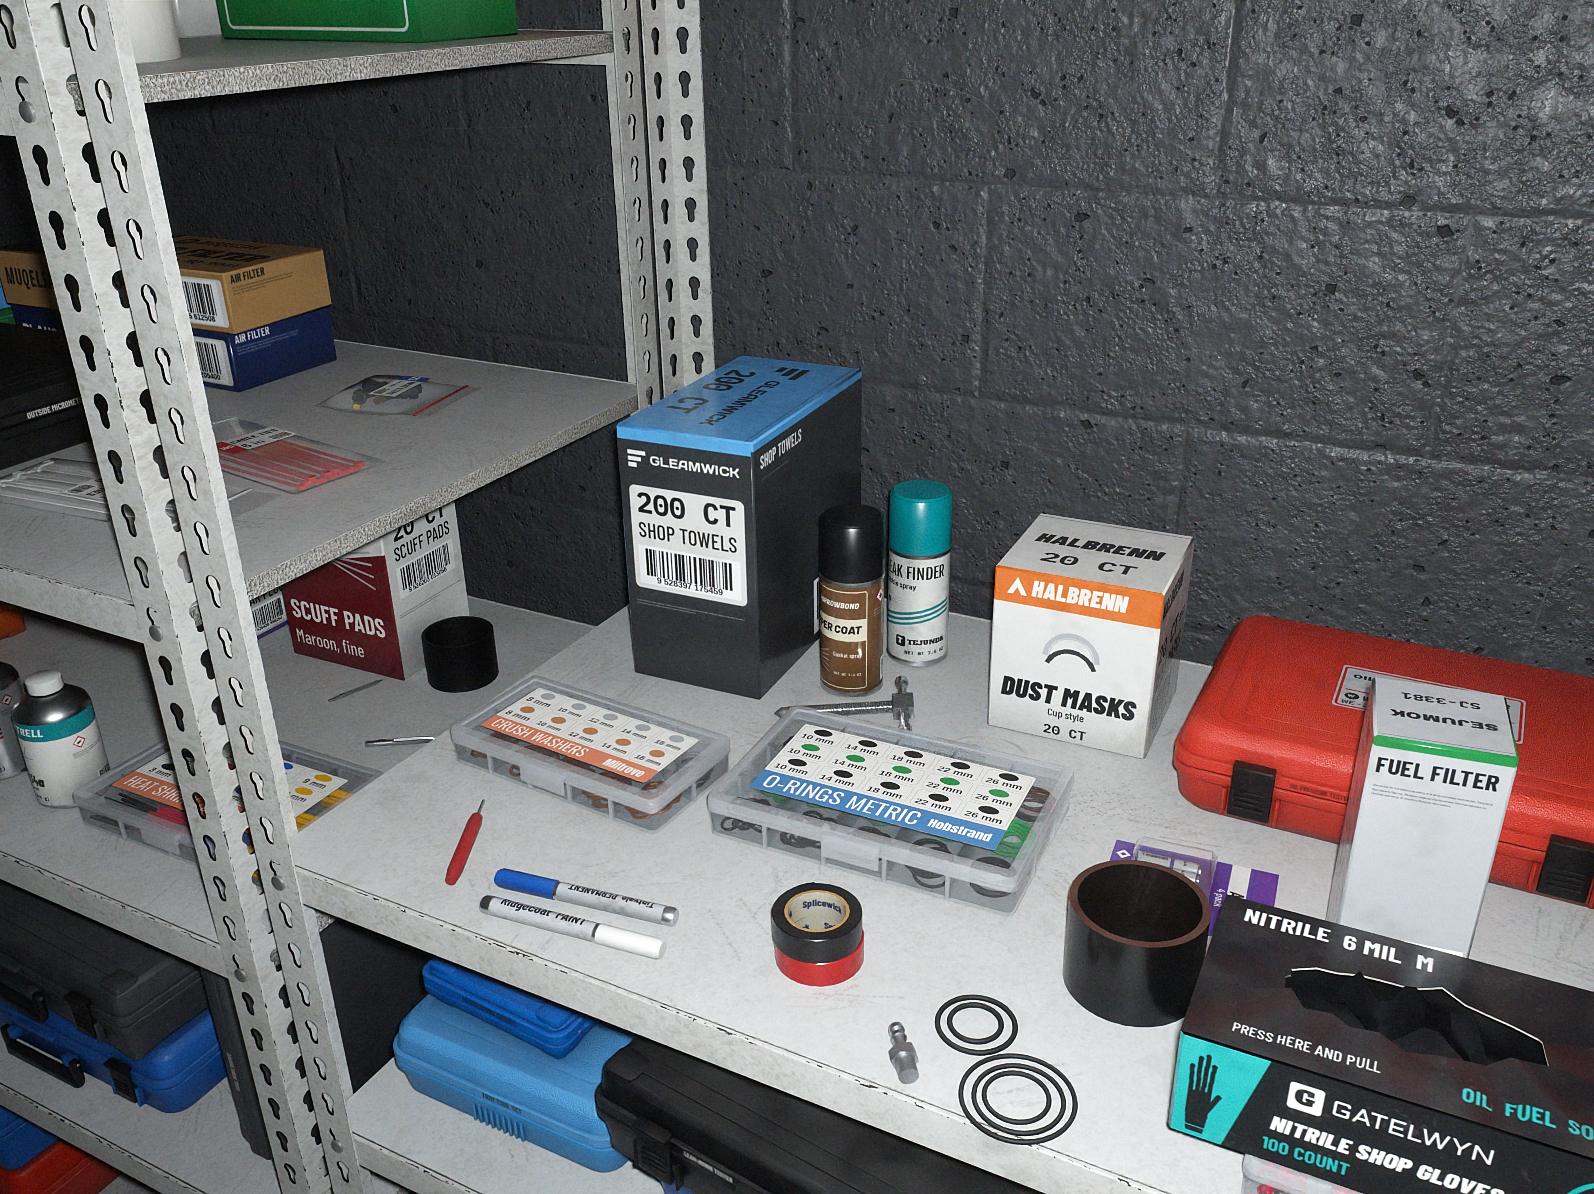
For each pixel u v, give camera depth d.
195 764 0.978
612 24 1.226
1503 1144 0.617
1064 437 1.295
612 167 1.412
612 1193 1.038
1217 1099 0.681
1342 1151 0.659
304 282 1.446
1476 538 1.156
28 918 1.365
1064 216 1.212
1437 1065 0.648
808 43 1.260
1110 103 1.156
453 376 1.448
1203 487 1.250
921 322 1.317
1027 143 1.202
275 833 0.965
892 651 1.249
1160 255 1.186
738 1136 0.887
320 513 1.092
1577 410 1.081
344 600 1.454
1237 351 1.188
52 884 1.163
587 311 1.500
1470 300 1.086
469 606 1.634
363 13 1.134
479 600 1.649
